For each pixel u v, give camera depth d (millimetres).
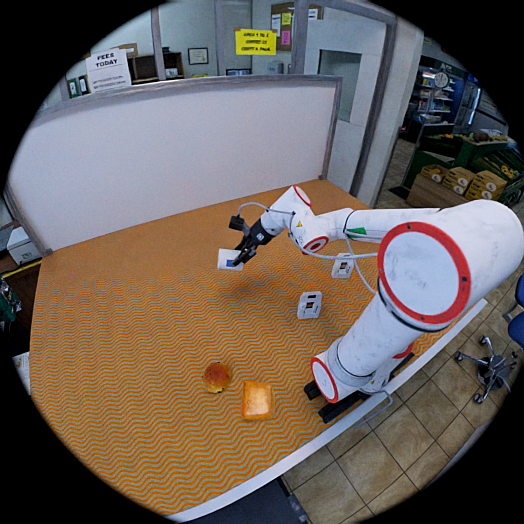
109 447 585
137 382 730
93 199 1128
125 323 884
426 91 5145
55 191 1008
